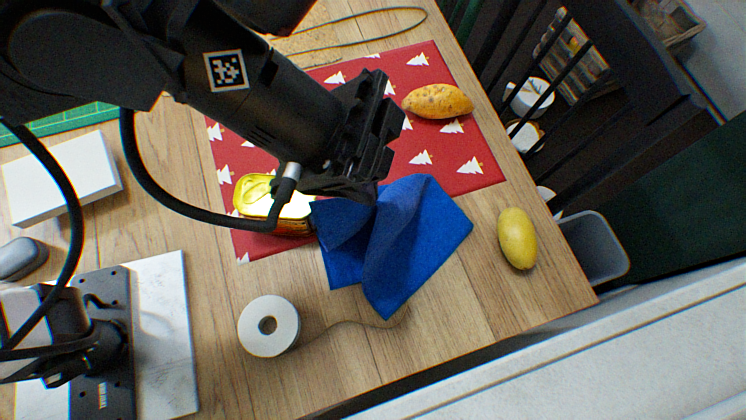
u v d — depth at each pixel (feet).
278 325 1.576
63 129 1.963
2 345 0.976
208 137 1.980
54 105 0.519
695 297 1.575
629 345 1.499
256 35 0.705
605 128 2.090
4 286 1.681
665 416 1.412
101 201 1.837
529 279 1.753
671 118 1.707
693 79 5.343
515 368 1.458
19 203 1.659
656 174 3.319
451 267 1.764
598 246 3.713
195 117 2.022
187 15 0.544
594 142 4.927
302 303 1.688
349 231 1.365
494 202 1.888
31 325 0.967
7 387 1.538
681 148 4.928
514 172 1.952
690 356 1.490
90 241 1.765
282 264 1.749
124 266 1.672
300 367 1.593
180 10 0.533
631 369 1.468
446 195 1.863
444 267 1.763
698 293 1.581
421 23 2.302
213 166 1.920
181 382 1.533
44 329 1.104
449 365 2.906
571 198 2.397
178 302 1.645
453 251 1.785
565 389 1.436
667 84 1.701
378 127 0.799
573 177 4.735
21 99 0.490
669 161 3.166
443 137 2.015
